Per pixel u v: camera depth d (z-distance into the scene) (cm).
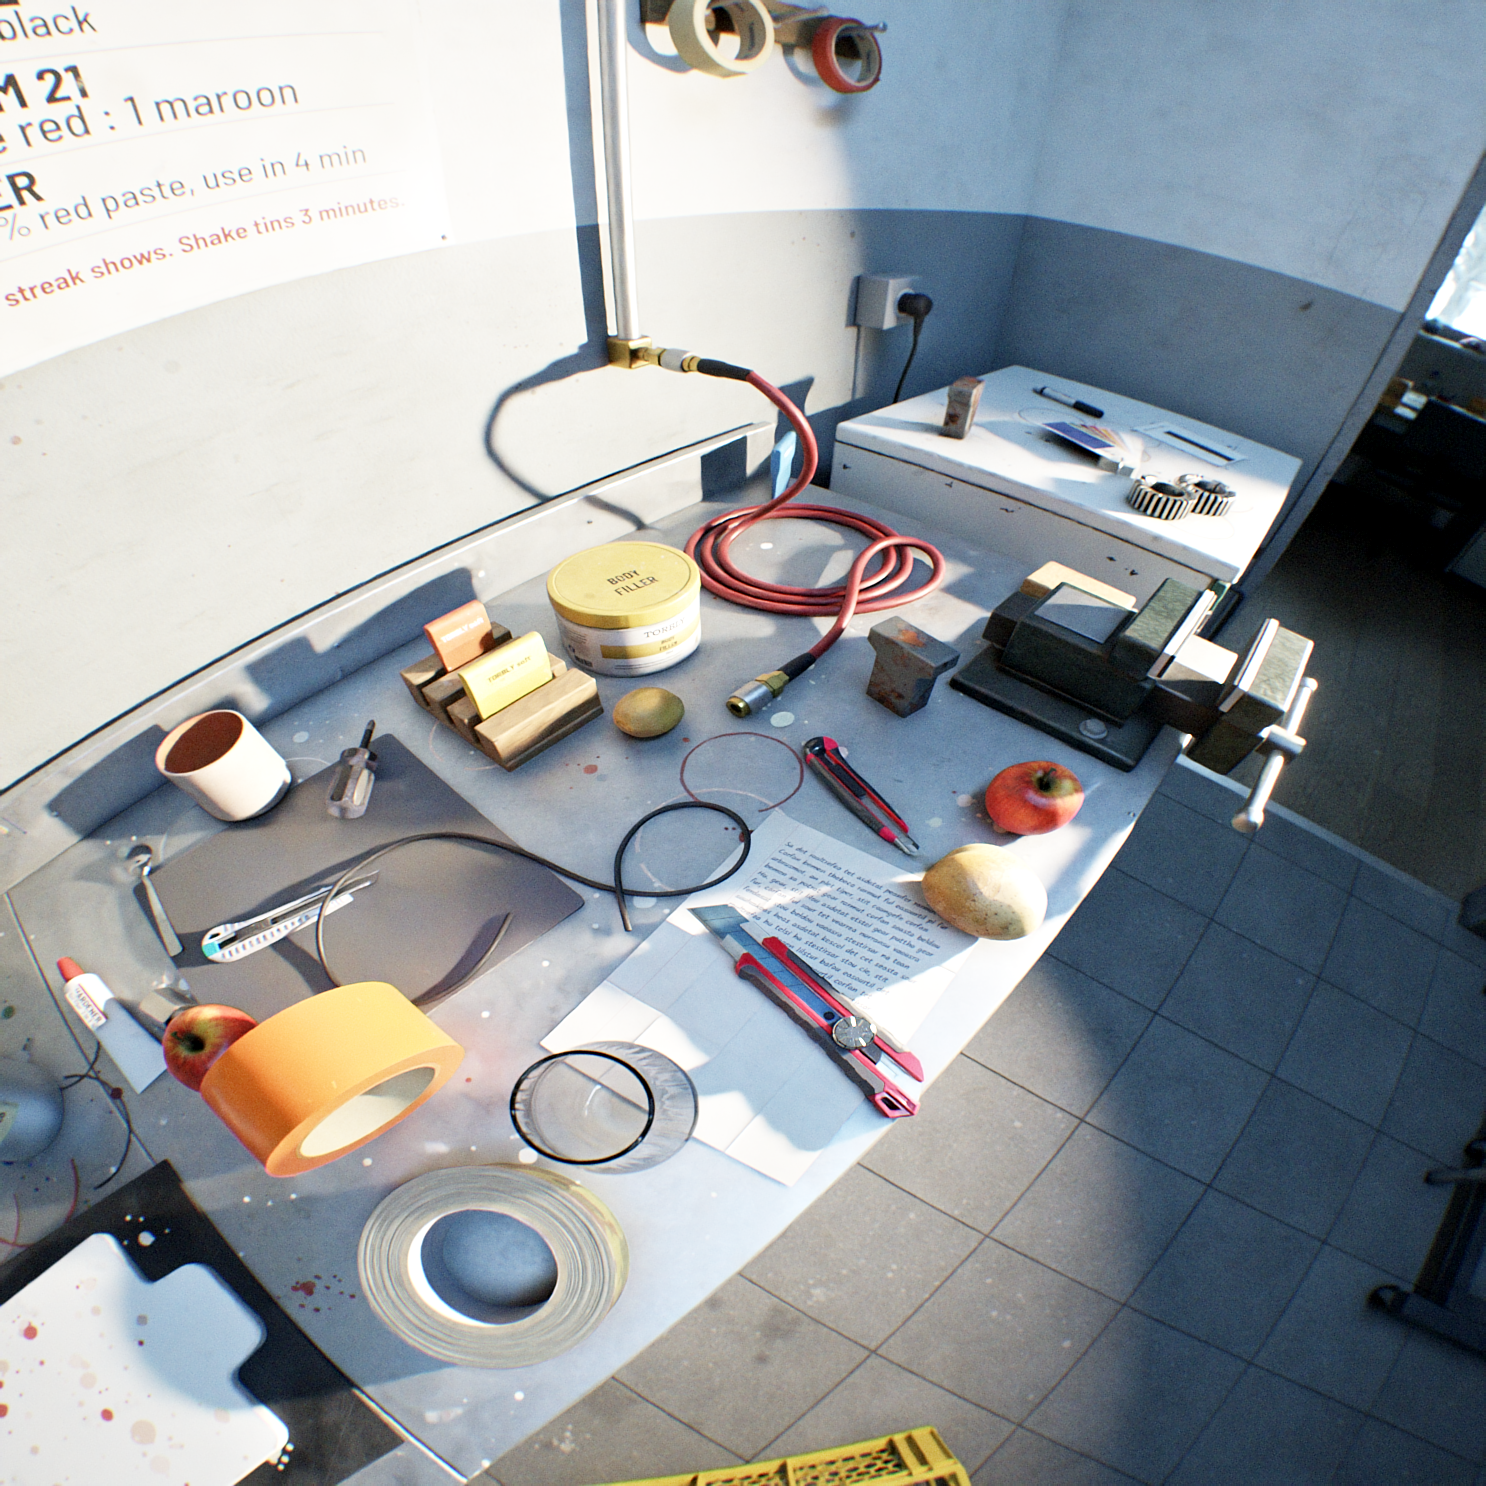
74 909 43.4
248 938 42.4
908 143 66.0
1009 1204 98.0
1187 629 50.0
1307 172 63.6
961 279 95.9
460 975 42.8
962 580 75.1
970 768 56.8
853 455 89.6
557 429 65.4
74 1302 22.7
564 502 69.6
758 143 53.7
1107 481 79.4
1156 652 48.5
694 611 61.4
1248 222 75.0
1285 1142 101.6
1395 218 61.3
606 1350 26.9
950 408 81.7
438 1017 41.0
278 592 54.2
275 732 57.4
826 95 53.1
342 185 33.6
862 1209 98.2
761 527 81.3
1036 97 72.7
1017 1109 110.7
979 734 59.5
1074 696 58.9
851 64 51.2
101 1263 24.9
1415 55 42.7
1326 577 239.2
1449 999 119.5
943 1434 68.0
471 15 28.7
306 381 43.8
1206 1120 106.6
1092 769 57.0
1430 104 46.5
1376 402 83.1
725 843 51.4
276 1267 28.0
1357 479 289.2
